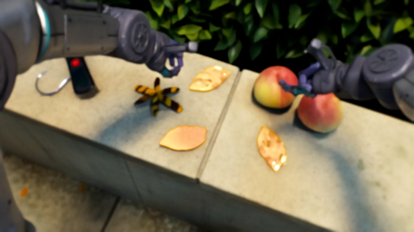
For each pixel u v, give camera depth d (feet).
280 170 2.363
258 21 3.372
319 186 2.326
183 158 2.381
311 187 2.322
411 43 3.389
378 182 2.346
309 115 2.322
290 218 2.310
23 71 1.083
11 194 1.174
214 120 2.504
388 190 2.329
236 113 2.529
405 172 2.384
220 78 2.606
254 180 2.330
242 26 3.382
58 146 3.250
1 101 0.980
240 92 2.601
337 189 2.321
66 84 2.588
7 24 0.986
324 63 1.773
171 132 2.412
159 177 2.945
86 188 4.114
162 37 1.830
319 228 2.273
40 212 3.986
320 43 1.714
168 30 3.458
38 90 2.542
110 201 4.061
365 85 1.657
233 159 2.386
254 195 2.289
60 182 4.133
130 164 2.930
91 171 3.593
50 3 1.152
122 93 2.571
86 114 2.494
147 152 2.391
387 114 4.348
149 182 3.177
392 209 2.278
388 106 1.625
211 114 2.523
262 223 2.998
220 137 2.449
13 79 0.996
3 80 0.957
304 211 2.256
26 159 4.236
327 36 3.171
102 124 2.466
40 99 2.532
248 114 2.528
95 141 2.422
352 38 3.054
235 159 2.386
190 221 3.889
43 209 4.000
